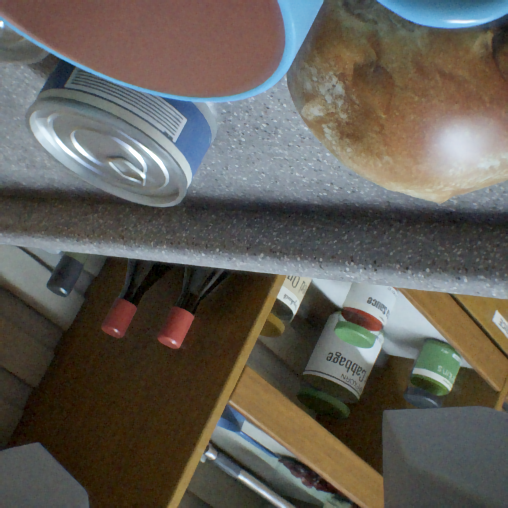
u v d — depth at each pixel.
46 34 0.284
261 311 1.494
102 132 0.553
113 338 1.637
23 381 1.662
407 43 0.368
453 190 0.408
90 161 0.594
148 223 0.704
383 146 0.391
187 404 1.476
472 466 0.107
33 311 1.677
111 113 0.533
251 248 0.637
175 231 0.684
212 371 1.483
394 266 0.570
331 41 0.386
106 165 0.590
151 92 0.282
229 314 1.523
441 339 1.921
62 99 0.540
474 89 0.369
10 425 1.648
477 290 0.544
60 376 1.659
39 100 0.554
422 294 1.743
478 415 0.127
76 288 1.729
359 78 0.384
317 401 1.947
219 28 0.283
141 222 0.709
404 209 0.569
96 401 1.583
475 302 1.847
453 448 0.114
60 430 1.594
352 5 0.381
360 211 0.592
